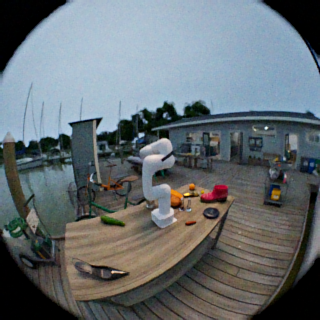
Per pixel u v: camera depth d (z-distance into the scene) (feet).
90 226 1.721
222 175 13.223
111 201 7.638
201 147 26.671
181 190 3.837
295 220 2.177
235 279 1.367
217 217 2.132
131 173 15.733
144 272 0.911
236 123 20.098
